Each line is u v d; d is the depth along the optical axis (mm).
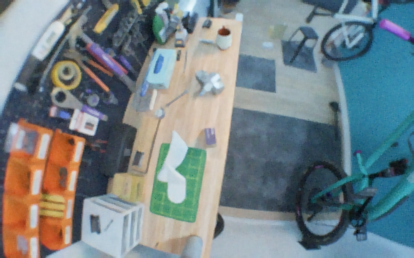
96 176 551
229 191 1516
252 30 2094
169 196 614
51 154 323
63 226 295
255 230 1166
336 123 1626
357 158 655
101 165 583
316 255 707
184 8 1417
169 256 644
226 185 1532
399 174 377
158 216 597
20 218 198
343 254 657
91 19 370
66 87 332
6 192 171
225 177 1554
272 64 1902
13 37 161
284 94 1787
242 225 1268
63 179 349
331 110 1720
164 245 562
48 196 293
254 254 768
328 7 2207
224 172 1568
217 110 715
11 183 190
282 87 1813
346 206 621
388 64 933
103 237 414
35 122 251
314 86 1814
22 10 155
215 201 612
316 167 1060
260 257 733
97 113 491
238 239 972
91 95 456
